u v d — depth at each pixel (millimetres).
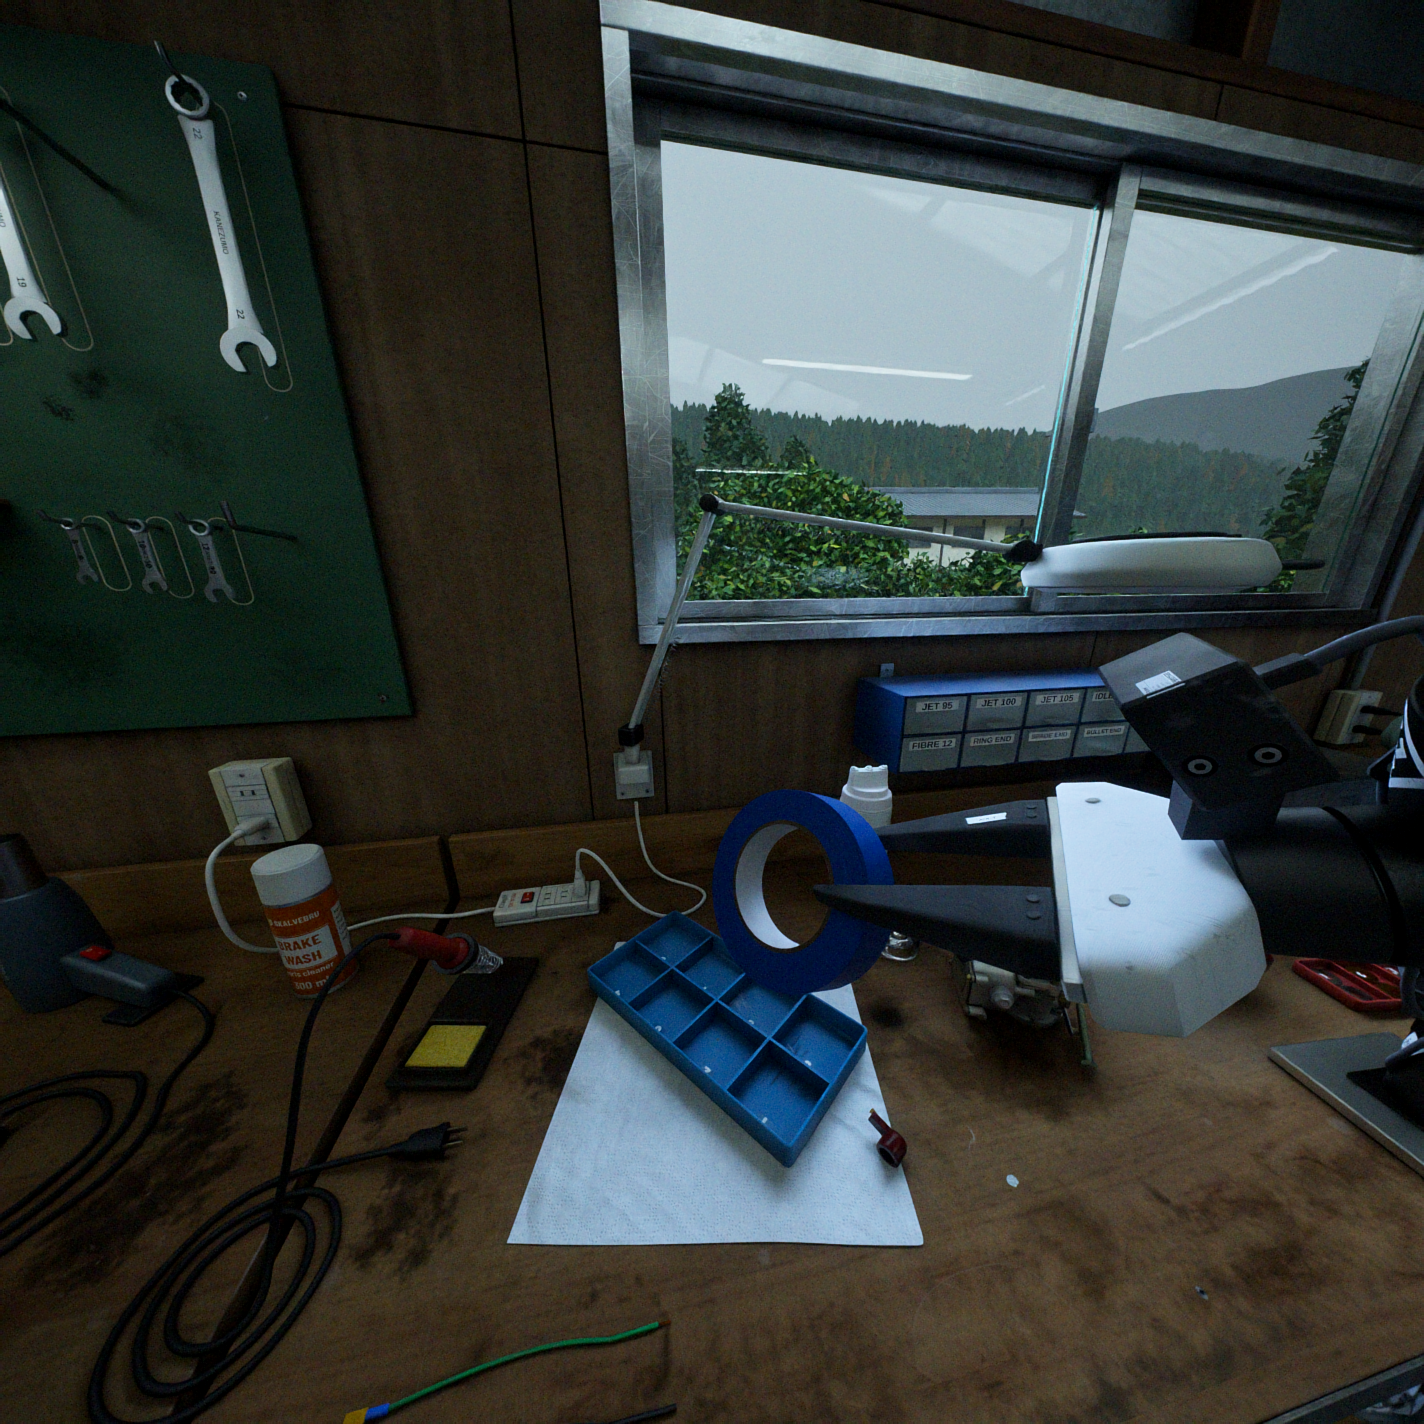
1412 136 714
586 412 618
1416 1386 345
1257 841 164
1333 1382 298
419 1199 390
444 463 605
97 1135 434
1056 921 179
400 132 510
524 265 562
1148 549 403
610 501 654
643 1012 553
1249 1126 438
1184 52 625
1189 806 172
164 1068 499
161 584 548
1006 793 917
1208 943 143
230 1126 444
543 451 622
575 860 784
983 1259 353
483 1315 328
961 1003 548
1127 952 146
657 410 680
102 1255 359
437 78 503
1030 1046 515
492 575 654
